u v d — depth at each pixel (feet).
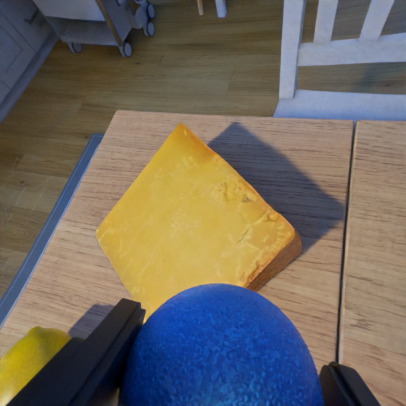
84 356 0.177
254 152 1.021
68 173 4.606
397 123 0.949
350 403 0.213
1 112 5.526
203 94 4.752
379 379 0.672
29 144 5.118
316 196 0.895
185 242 0.813
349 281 0.769
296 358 0.204
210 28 5.491
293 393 0.187
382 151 0.916
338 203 0.870
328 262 0.801
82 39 5.564
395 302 0.728
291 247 0.722
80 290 0.926
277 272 0.813
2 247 4.213
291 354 0.202
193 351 0.189
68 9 5.100
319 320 0.743
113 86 5.355
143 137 1.174
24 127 5.357
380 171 0.888
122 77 5.417
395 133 0.935
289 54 2.055
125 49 5.485
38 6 5.322
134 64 5.514
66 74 5.834
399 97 2.128
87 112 5.182
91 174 1.143
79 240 1.014
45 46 6.198
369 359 0.689
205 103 4.651
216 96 4.666
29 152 5.024
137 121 1.223
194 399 0.175
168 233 0.848
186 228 0.821
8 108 5.629
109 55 5.817
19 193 4.632
